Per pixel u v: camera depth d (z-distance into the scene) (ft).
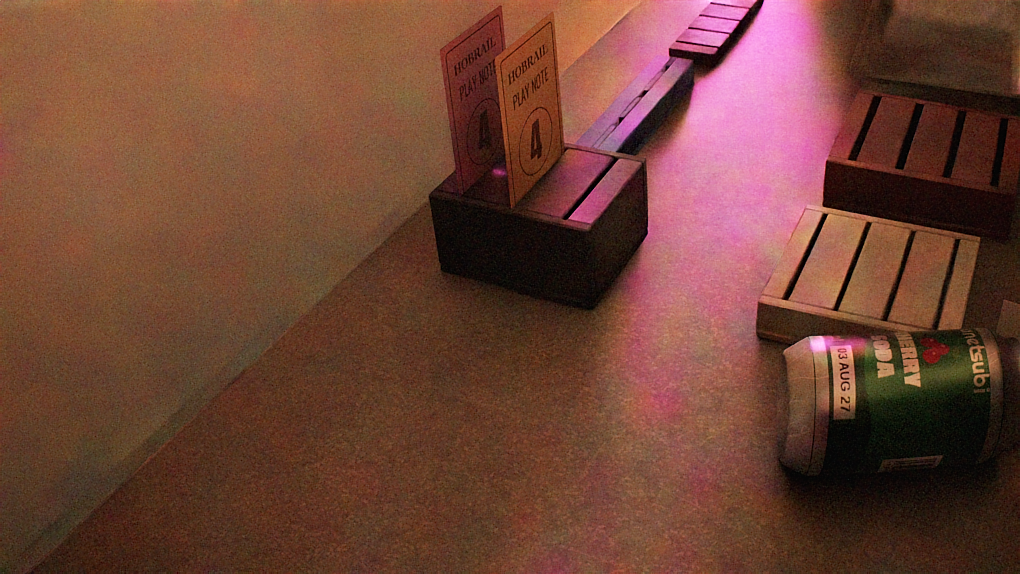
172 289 2.111
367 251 2.843
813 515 1.380
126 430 2.053
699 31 2.839
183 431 1.662
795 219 2.063
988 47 2.673
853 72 2.419
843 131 2.125
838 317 1.649
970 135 2.054
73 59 1.781
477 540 1.417
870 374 1.346
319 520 1.471
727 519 1.400
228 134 2.201
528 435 1.607
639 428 1.595
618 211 1.901
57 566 1.377
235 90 2.199
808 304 1.692
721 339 1.765
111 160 1.907
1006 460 1.397
